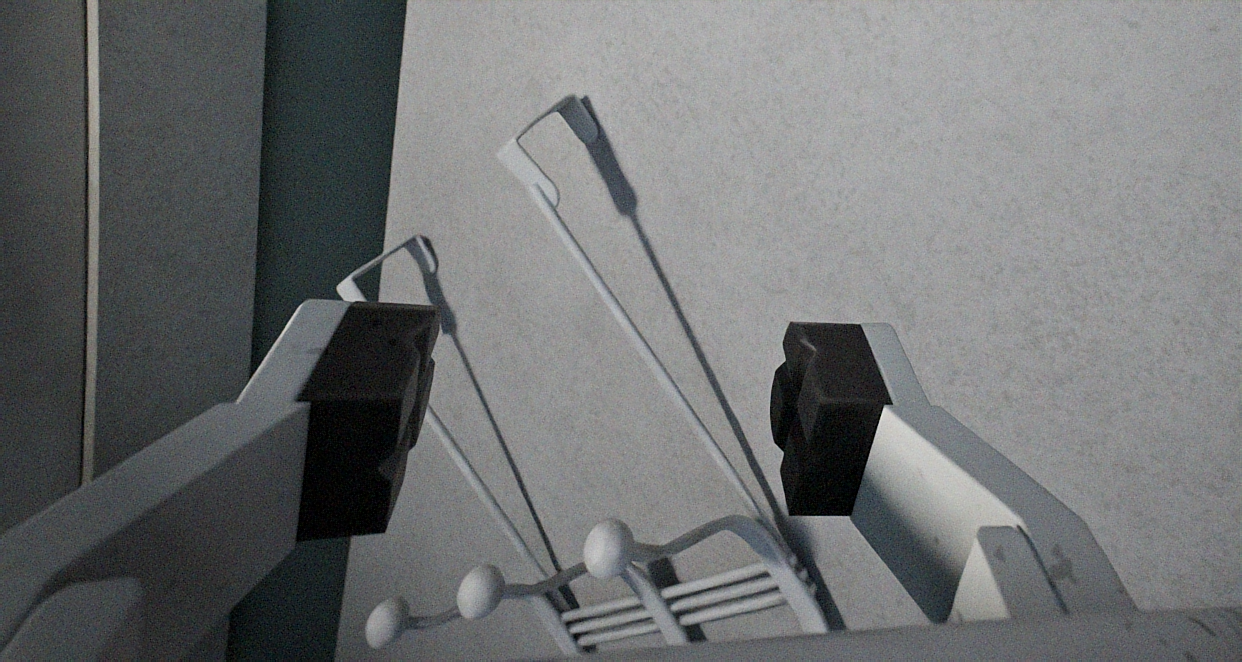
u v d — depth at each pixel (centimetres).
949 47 29.1
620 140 38.9
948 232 29.8
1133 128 25.9
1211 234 24.9
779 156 33.8
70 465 53.8
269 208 59.5
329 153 62.1
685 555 39.4
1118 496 27.4
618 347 40.6
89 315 51.5
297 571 72.2
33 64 45.4
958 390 30.3
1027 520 7.8
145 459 6.6
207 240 54.8
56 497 53.8
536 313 44.0
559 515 44.7
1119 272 26.6
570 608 44.9
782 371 10.8
